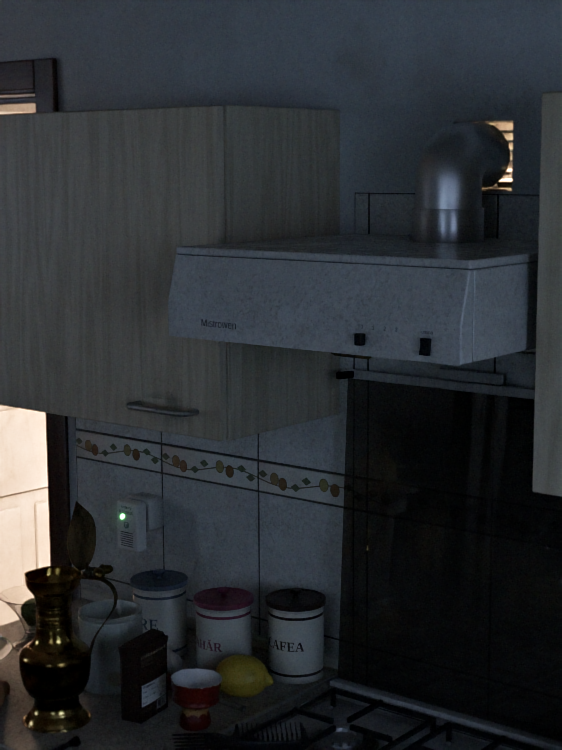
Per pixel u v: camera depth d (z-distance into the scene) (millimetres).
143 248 2208
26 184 2367
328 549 2453
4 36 2829
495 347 1744
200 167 2109
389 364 2319
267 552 2547
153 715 2253
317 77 2339
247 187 2145
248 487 2556
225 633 2384
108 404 2305
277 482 2509
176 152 2137
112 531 2809
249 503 2560
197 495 2643
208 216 2111
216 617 2380
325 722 2222
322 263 1817
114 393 2293
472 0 2133
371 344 1761
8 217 2408
